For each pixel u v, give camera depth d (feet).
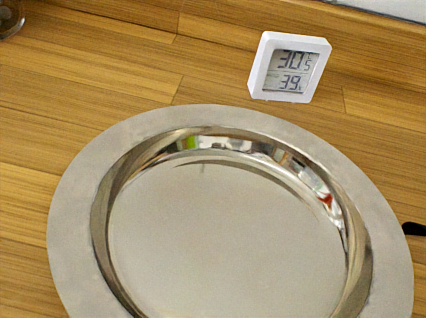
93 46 0.961
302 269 0.574
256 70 0.864
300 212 0.657
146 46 1.006
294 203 0.670
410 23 1.004
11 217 0.569
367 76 1.070
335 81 1.043
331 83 1.031
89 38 0.986
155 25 1.075
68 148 0.691
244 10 1.002
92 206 0.531
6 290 0.491
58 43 0.943
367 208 0.612
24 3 1.066
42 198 0.603
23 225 0.562
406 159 0.840
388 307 0.486
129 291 0.502
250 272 0.556
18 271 0.511
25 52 0.891
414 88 1.070
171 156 0.693
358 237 0.594
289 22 1.003
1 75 0.812
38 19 1.014
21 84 0.802
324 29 1.000
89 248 0.480
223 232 0.599
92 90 0.828
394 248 0.557
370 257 0.553
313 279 0.565
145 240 0.565
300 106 0.922
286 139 0.708
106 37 1.005
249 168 0.715
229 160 0.721
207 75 0.953
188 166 0.692
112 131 0.633
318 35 1.014
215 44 1.081
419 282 0.608
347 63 1.053
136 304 0.490
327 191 0.667
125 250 0.547
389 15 0.996
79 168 0.564
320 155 0.689
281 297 0.535
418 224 0.642
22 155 0.660
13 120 0.719
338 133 0.867
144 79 0.892
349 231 0.614
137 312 0.477
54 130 0.718
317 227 0.639
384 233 0.577
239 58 1.045
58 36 0.968
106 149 0.606
